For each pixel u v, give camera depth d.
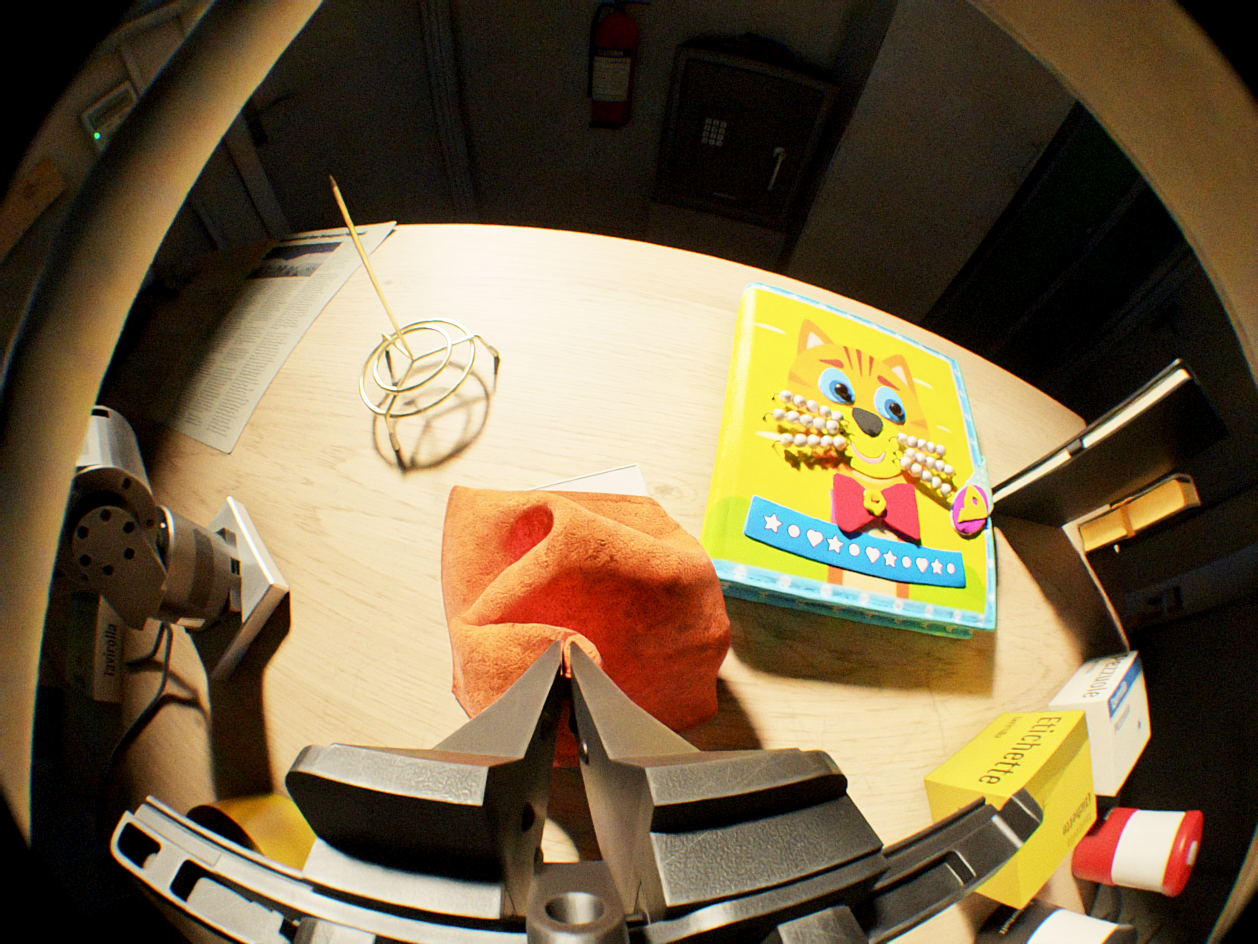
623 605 0.145
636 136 1.200
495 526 0.153
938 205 0.807
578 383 0.253
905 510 0.200
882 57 0.499
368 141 0.803
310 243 0.304
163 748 0.111
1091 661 0.202
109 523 0.063
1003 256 0.868
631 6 0.710
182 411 0.210
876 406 0.231
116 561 0.068
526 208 1.562
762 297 0.260
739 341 0.246
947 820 0.051
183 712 0.128
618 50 0.795
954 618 0.183
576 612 0.143
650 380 0.259
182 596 0.113
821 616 0.210
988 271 0.940
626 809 0.052
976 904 0.131
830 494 0.203
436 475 0.219
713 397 0.259
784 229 1.113
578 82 0.999
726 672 0.194
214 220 0.422
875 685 0.197
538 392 0.247
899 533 0.199
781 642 0.203
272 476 0.204
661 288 0.298
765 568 0.184
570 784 0.164
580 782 0.165
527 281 0.288
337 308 0.265
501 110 1.105
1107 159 0.401
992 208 0.733
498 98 1.053
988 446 0.280
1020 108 0.440
